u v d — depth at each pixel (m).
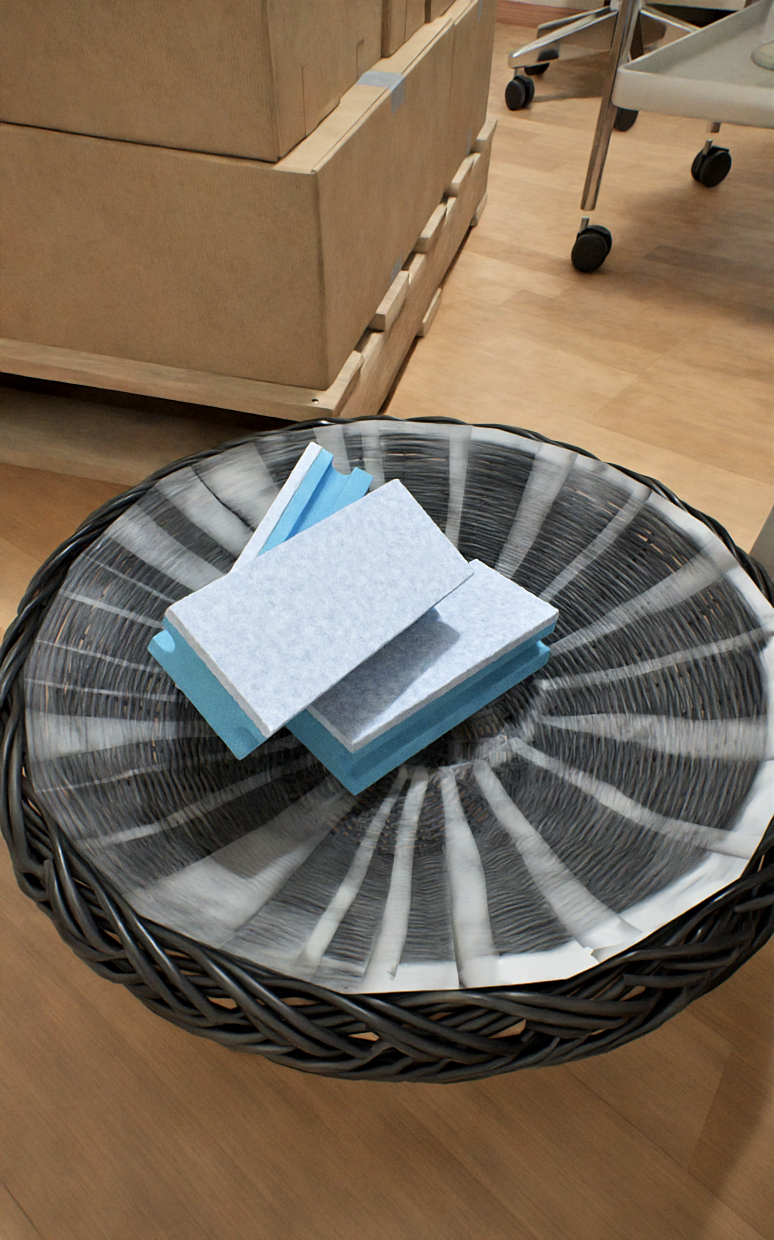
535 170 1.452
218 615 0.331
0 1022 0.417
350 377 0.674
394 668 0.415
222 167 0.552
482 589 0.469
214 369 0.667
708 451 0.809
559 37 1.669
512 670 0.459
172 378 0.660
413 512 0.418
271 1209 0.364
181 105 0.537
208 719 0.352
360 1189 0.369
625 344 0.979
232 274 0.604
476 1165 0.375
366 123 0.633
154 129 0.552
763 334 0.993
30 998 0.424
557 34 1.671
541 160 1.491
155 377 0.660
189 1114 0.388
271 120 0.528
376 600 0.377
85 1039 0.410
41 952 0.440
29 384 0.882
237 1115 0.387
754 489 0.762
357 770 0.401
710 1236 0.363
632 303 1.062
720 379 0.915
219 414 0.851
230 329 0.637
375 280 0.740
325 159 0.558
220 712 0.341
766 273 1.123
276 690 0.329
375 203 0.698
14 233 0.629
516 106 1.708
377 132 0.667
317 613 0.357
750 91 0.901
